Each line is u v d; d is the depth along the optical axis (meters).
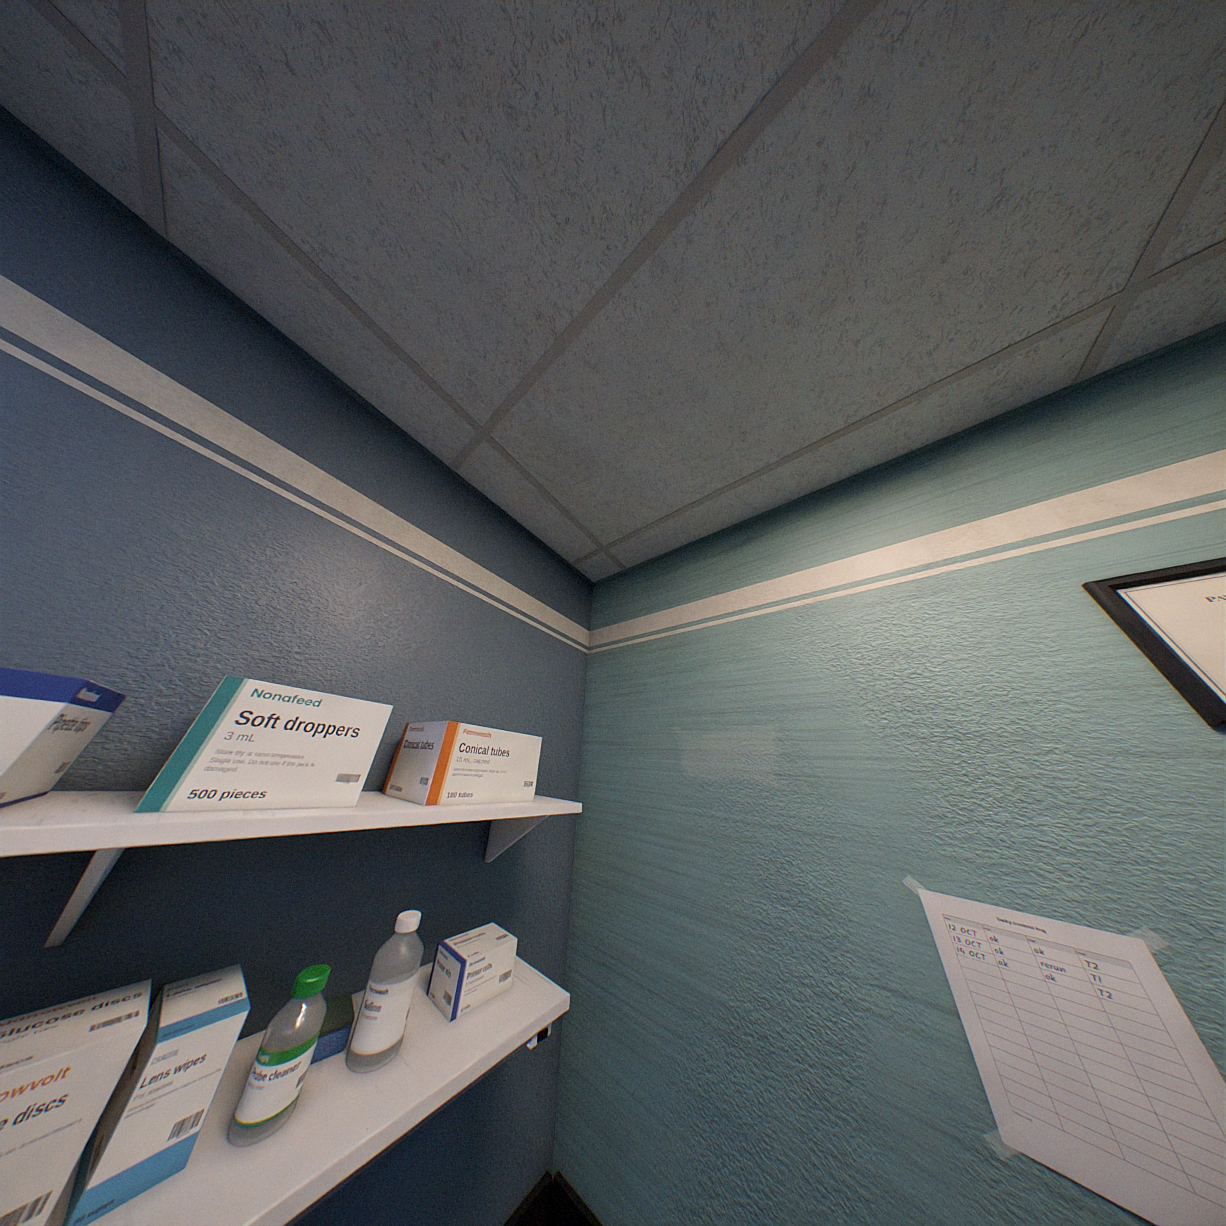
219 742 0.346
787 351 0.640
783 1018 0.565
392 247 0.547
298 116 0.440
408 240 0.539
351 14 0.377
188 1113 0.296
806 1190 0.480
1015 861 0.482
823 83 0.395
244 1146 0.308
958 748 0.565
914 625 0.675
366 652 0.661
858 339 0.615
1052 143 0.420
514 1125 0.652
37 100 0.444
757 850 0.688
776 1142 0.515
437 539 0.873
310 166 0.477
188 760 0.326
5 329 0.417
